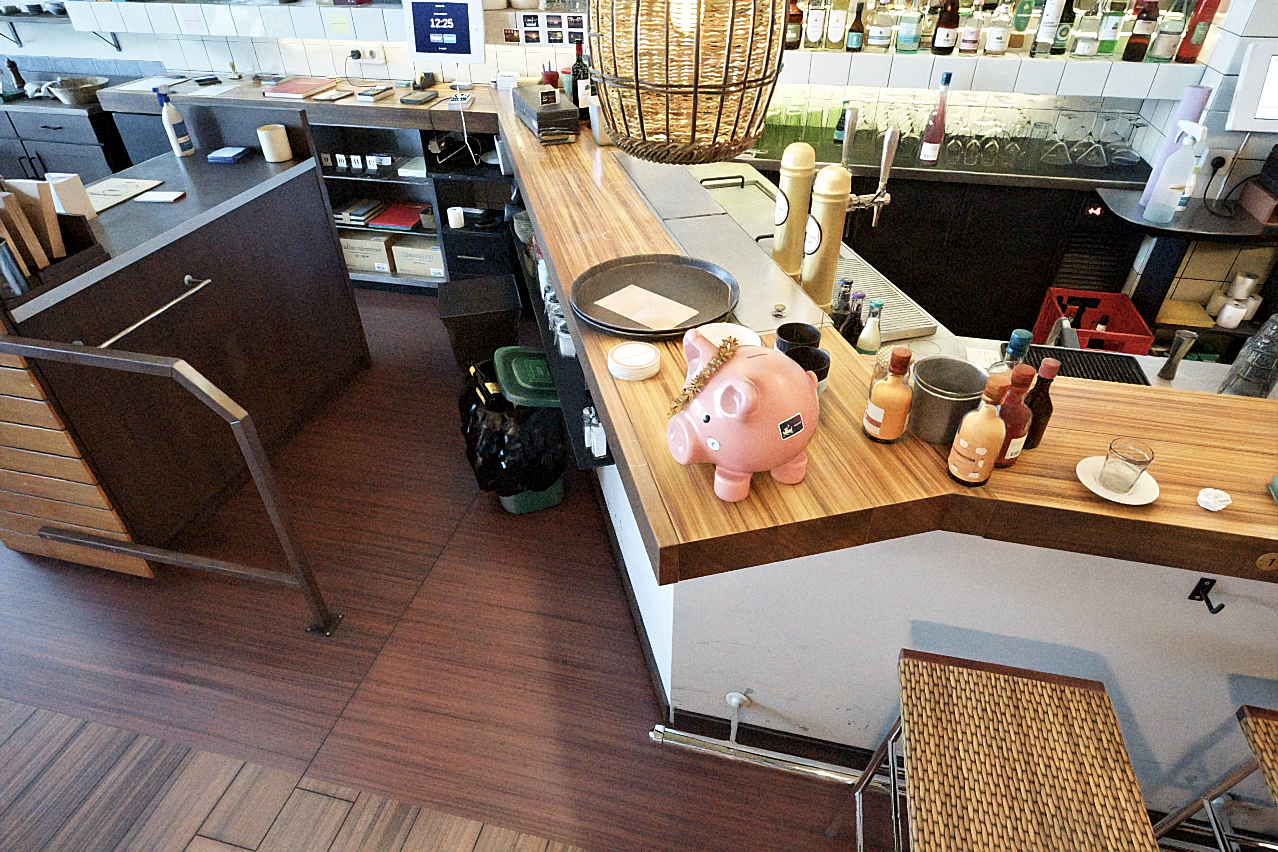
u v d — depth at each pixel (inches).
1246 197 100.38
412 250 152.20
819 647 64.42
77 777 73.04
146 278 86.06
